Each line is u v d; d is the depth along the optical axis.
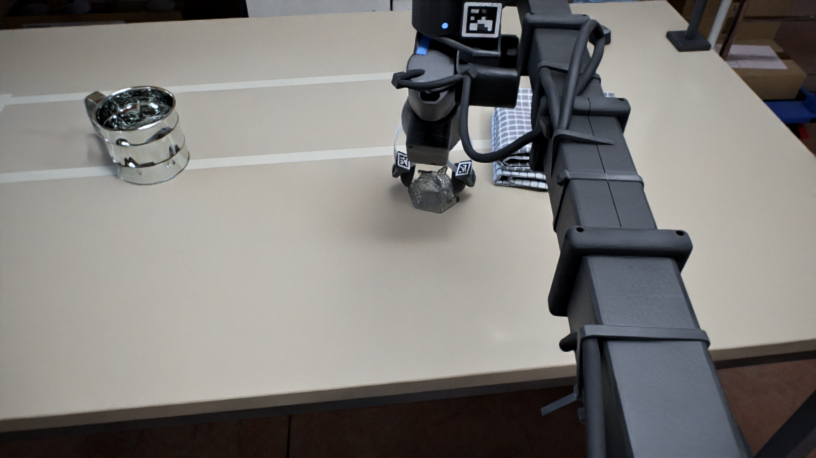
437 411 1.350
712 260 0.736
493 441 1.301
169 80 1.011
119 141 0.772
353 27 1.150
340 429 1.317
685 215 0.792
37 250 0.735
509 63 0.509
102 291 0.692
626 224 0.286
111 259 0.727
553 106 0.336
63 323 0.659
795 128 1.994
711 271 0.723
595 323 0.247
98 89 0.990
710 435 0.209
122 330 0.654
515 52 0.522
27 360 0.626
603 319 0.244
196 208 0.791
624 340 0.237
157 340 0.646
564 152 0.325
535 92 0.381
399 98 0.979
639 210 0.293
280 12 1.276
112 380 0.611
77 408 0.588
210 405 0.604
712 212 0.797
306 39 1.115
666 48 1.107
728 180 0.843
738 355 0.661
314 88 0.998
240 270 0.717
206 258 0.730
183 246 0.743
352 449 1.285
